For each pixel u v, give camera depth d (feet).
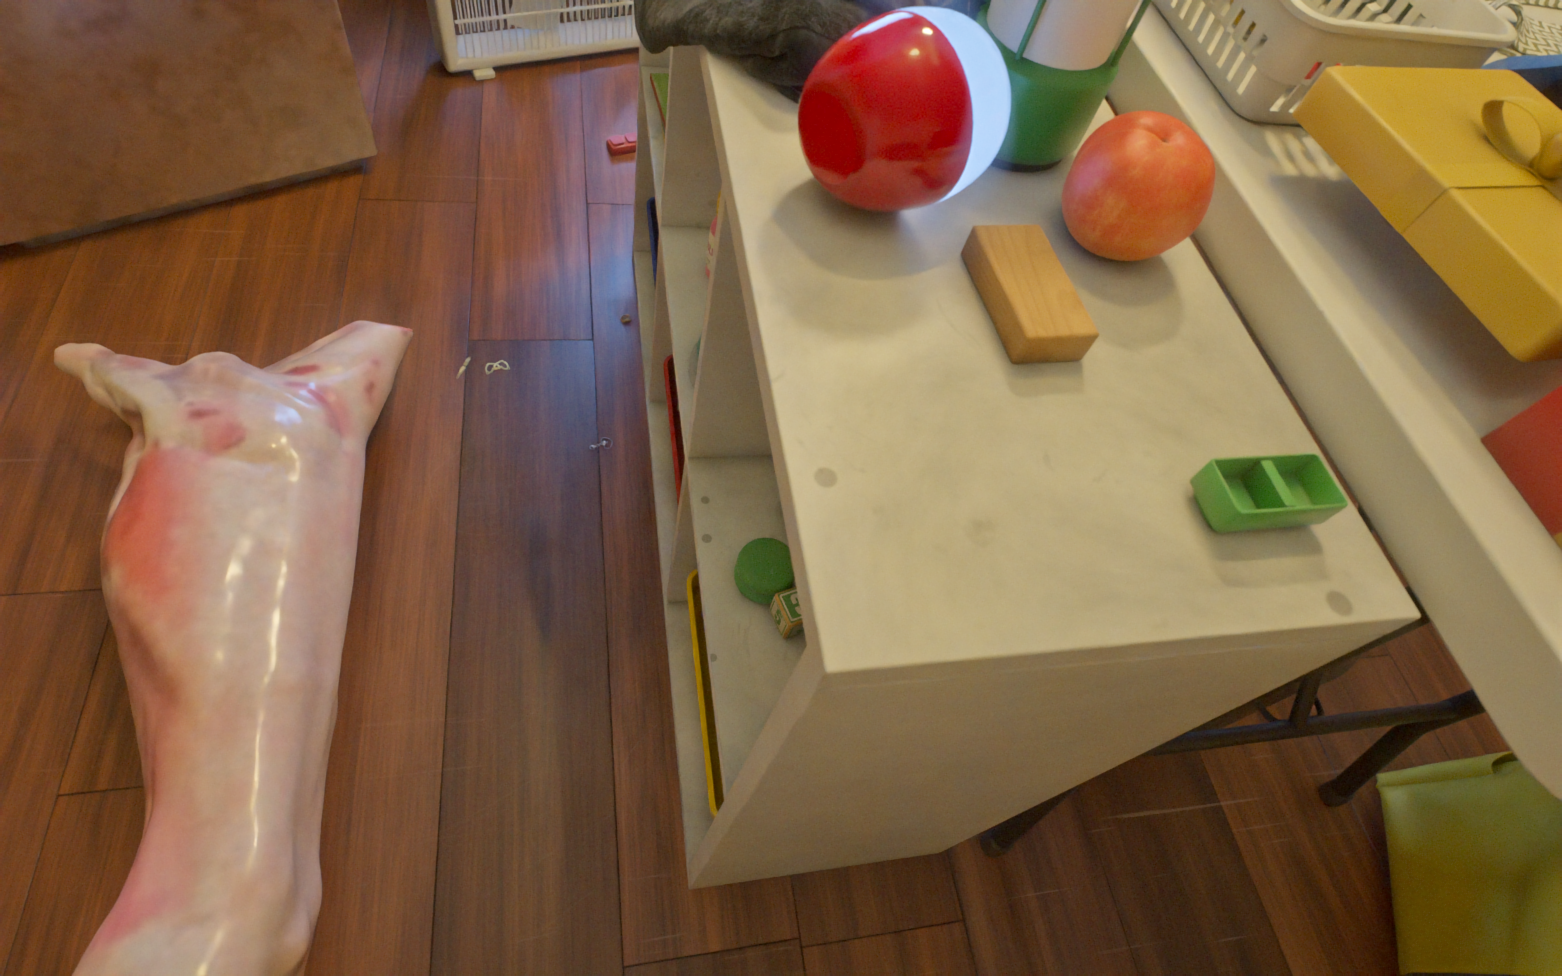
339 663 2.917
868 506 1.239
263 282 4.185
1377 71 1.553
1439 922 3.019
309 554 2.901
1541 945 2.640
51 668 3.040
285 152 4.341
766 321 1.416
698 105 2.755
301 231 4.415
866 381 1.377
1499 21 1.711
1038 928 3.090
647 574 3.633
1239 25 1.740
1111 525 1.292
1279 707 3.774
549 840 2.990
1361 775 3.338
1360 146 1.482
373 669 3.222
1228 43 1.978
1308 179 1.708
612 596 3.550
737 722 2.155
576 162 5.088
